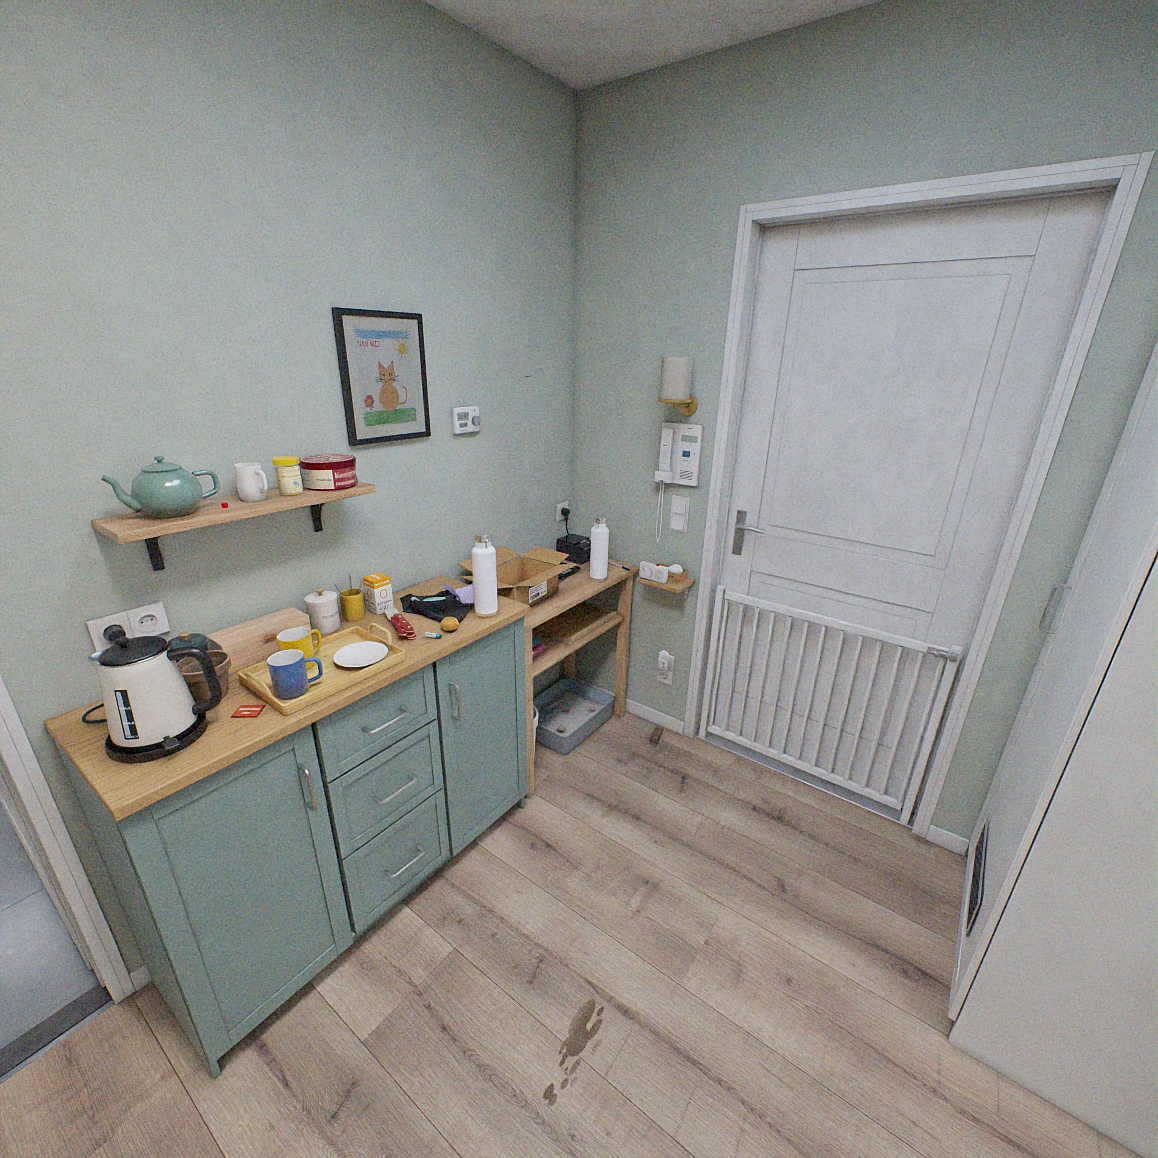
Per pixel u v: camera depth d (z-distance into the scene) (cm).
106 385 123.7
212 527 147.7
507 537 241.1
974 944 142.8
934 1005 160.4
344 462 155.6
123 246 120.5
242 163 133.8
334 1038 150.1
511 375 220.2
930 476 189.5
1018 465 174.6
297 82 138.9
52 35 105.4
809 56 167.8
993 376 172.4
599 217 221.4
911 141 159.8
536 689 286.6
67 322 116.4
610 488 256.0
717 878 198.0
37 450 117.4
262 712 133.0
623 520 256.9
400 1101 137.8
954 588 194.8
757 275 201.7
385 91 156.2
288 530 164.1
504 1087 140.8
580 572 248.2
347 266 159.4
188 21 120.2
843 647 224.0
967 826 205.9
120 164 117.1
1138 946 118.6
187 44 120.9
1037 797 123.2
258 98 133.3
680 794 235.3
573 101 211.9
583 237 227.9
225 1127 132.7
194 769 114.8
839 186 172.7
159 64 118.1
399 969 167.1
